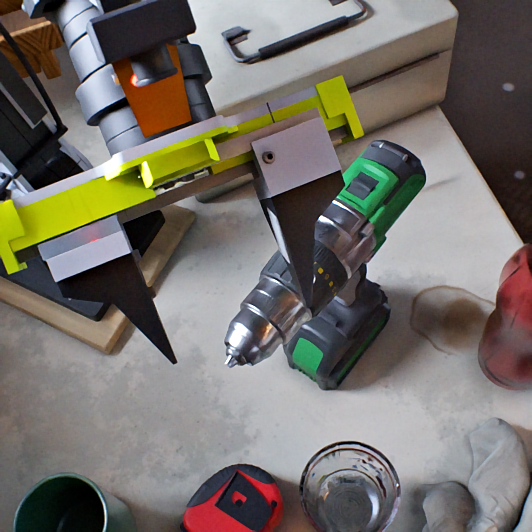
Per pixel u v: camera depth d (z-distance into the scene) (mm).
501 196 1629
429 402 659
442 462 630
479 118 1750
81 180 326
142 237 753
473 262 727
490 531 557
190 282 754
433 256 736
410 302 713
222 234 780
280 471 643
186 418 678
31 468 670
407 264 735
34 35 758
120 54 236
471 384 663
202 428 672
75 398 702
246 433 664
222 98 697
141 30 236
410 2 736
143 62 250
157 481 651
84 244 327
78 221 327
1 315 760
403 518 610
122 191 329
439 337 690
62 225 326
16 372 724
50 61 827
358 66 723
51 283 737
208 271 758
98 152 861
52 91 924
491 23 1912
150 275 746
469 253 733
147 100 287
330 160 333
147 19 235
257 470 603
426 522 606
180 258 770
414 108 823
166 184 340
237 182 797
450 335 689
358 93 758
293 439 656
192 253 772
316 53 713
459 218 755
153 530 629
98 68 313
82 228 326
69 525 630
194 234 784
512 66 1825
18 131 589
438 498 572
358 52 709
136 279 325
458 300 707
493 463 588
